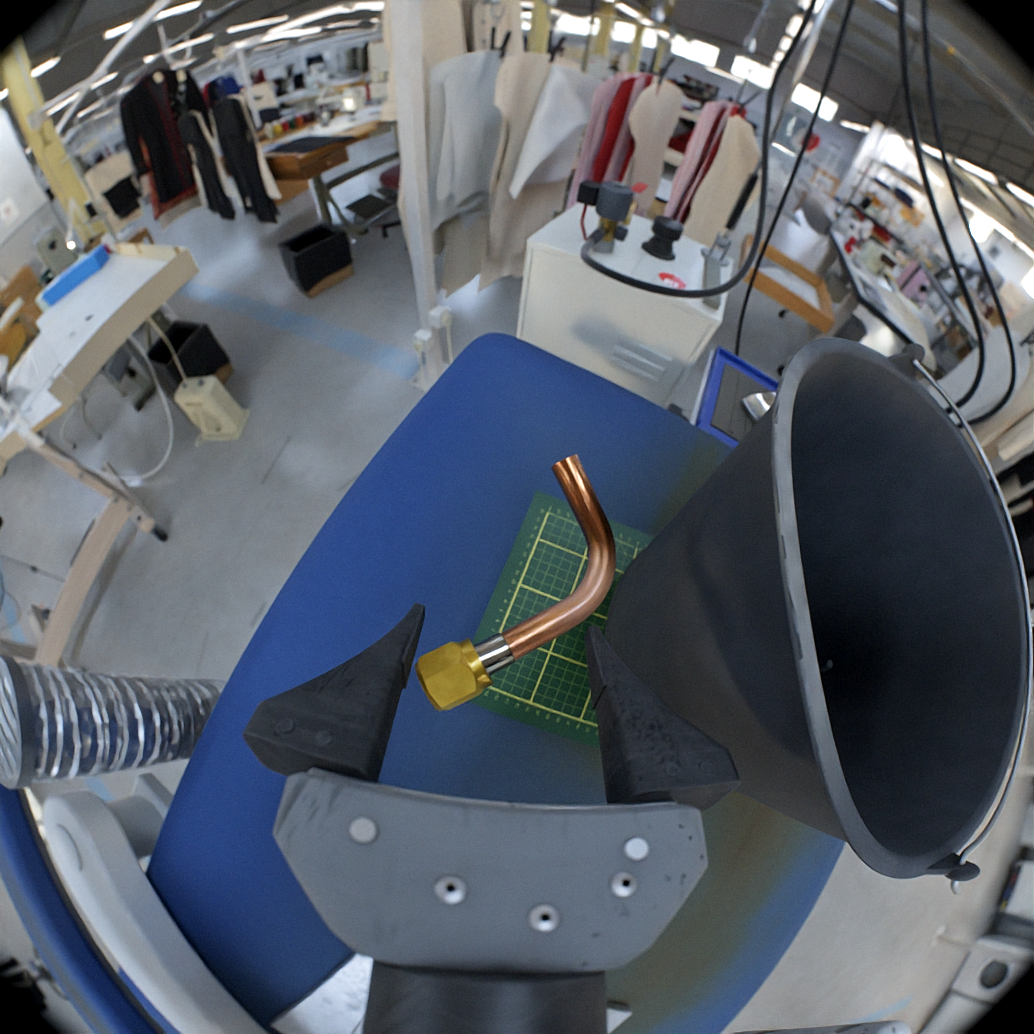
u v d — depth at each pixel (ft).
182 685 1.028
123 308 1.668
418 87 1.674
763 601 0.374
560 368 1.505
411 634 0.432
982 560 0.459
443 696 0.425
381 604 1.123
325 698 0.308
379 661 0.374
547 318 1.888
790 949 2.123
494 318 5.765
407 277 6.143
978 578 0.467
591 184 1.232
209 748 0.850
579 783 0.959
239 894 0.660
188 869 0.642
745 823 0.892
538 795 0.939
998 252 7.188
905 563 0.713
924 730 0.458
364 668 0.359
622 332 1.732
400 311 5.733
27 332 5.388
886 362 0.507
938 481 0.570
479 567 1.197
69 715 0.446
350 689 0.327
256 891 0.682
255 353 5.269
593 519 0.508
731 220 1.387
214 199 4.678
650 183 2.843
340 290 5.949
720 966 0.619
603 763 0.346
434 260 6.411
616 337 1.778
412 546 1.201
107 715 0.579
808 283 4.880
